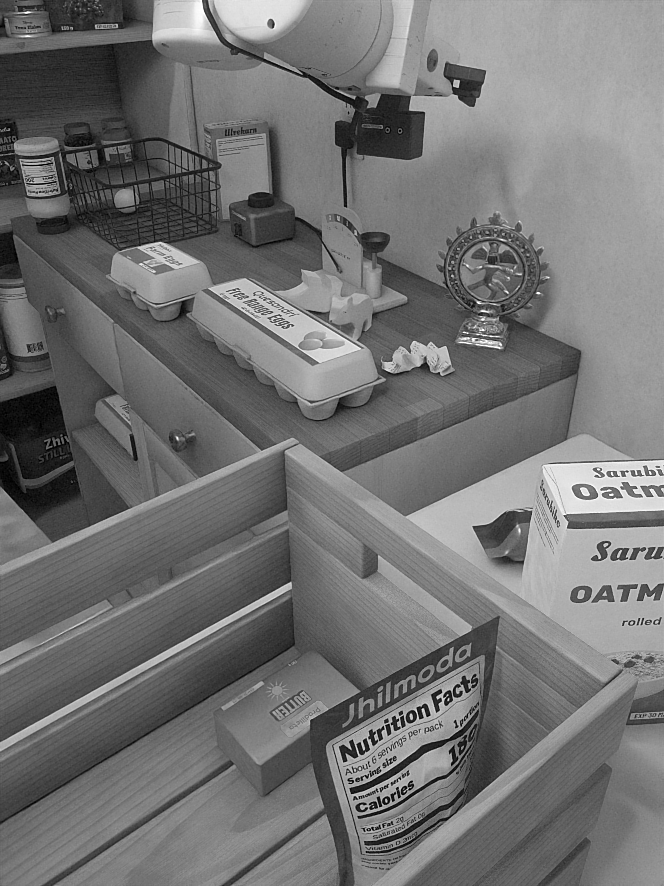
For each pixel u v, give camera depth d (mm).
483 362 1042
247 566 630
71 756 596
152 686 620
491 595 469
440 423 963
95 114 1988
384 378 940
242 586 637
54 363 1743
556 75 963
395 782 440
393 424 920
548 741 387
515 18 985
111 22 1629
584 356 1070
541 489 585
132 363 1210
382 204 1318
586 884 547
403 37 721
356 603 595
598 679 419
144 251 1202
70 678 562
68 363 1762
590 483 568
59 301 1445
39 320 1812
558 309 1080
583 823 468
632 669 614
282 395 956
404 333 1117
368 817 439
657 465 585
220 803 592
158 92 1821
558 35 943
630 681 416
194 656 636
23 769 571
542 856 443
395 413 940
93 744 606
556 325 1092
